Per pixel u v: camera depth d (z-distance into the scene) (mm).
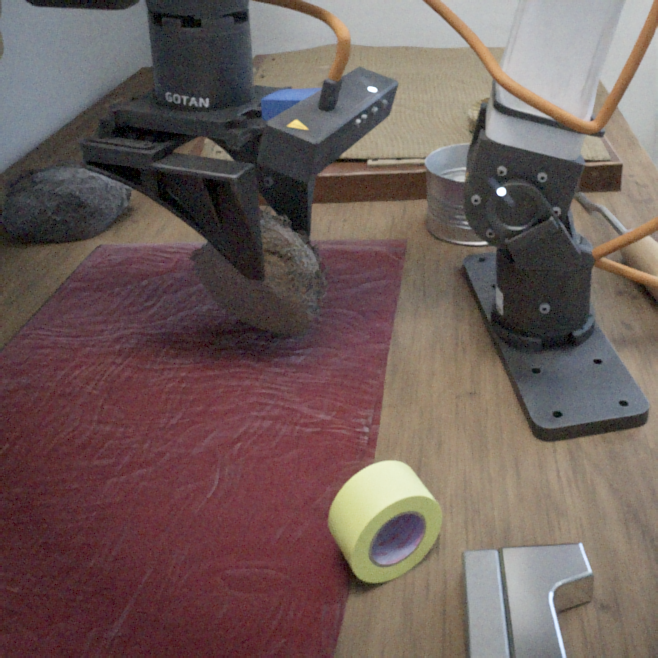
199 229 459
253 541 374
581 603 343
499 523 385
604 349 496
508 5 1257
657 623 334
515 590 330
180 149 861
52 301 575
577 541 374
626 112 1328
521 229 455
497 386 481
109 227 689
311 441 435
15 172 808
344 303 564
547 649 306
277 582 353
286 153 398
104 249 645
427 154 740
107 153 438
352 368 495
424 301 570
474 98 885
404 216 699
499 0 1253
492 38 1277
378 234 668
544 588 331
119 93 1058
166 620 336
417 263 621
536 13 424
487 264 598
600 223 680
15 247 657
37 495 402
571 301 489
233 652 323
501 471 416
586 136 785
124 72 1170
